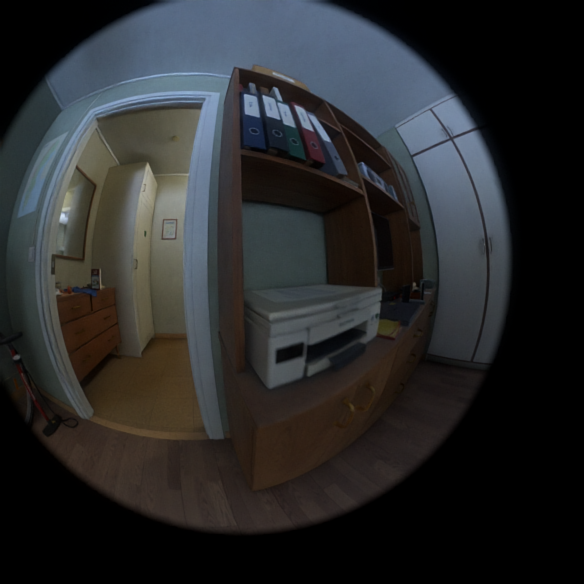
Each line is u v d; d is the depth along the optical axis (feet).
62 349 1.159
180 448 1.234
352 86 1.696
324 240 2.393
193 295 1.758
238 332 0.975
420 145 1.657
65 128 0.972
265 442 0.527
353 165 1.582
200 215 1.835
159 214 6.636
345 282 1.943
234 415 1.098
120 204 4.401
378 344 0.964
